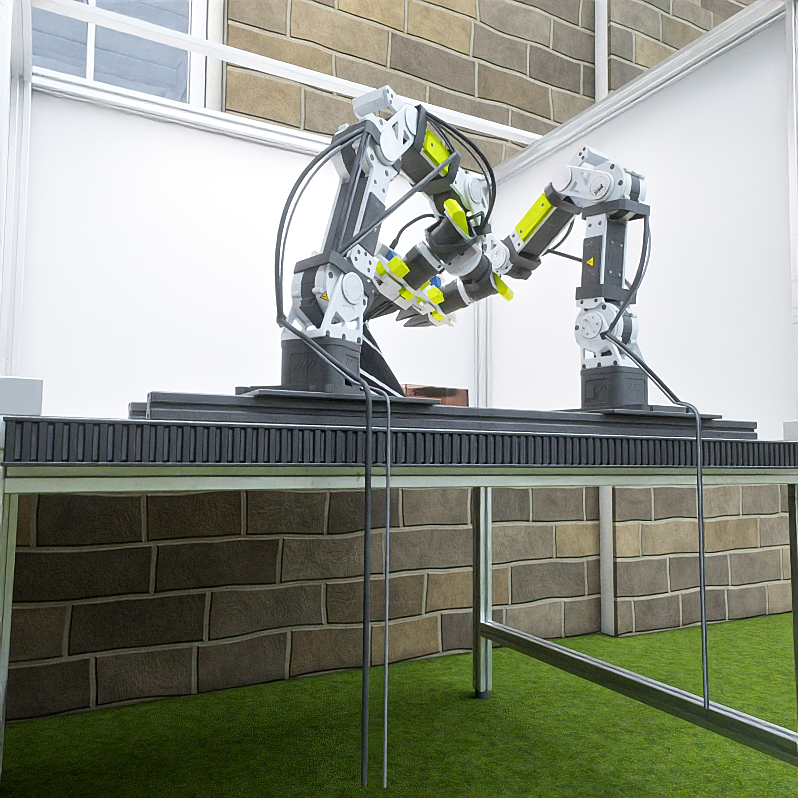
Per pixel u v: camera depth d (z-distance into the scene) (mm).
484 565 2089
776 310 1332
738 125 1425
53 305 1629
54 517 1922
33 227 1620
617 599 2785
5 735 1771
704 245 1482
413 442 808
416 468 861
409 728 1823
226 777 1540
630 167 1679
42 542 1905
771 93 1364
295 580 2241
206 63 2279
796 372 1250
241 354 1828
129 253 1714
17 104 1587
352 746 1707
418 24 2604
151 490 706
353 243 890
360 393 863
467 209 1171
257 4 2302
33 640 1881
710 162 1479
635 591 2835
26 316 1602
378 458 782
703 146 1497
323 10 2417
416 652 2436
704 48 1459
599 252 1137
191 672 2070
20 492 653
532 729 1826
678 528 2979
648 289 1612
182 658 2061
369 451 743
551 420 962
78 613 1937
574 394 1816
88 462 644
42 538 1906
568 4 2979
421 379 2077
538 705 2004
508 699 2050
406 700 2031
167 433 681
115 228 1703
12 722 1848
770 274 1346
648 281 1613
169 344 1744
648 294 1611
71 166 1666
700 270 1488
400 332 2054
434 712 1938
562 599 2766
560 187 1202
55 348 1625
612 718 1912
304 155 1947
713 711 1357
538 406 1944
